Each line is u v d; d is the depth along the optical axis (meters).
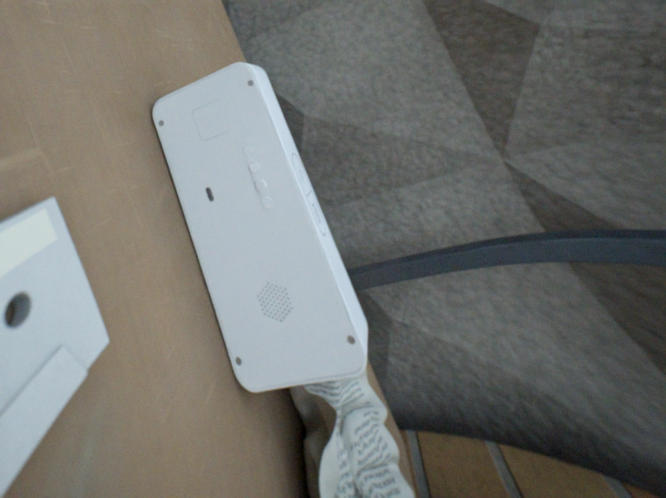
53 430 0.149
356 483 0.312
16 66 0.188
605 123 0.496
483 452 0.503
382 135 0.560
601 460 0.520
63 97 0.207
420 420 0.568
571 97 0.496
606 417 0.511
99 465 0.160
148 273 0.211
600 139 0.500
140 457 0.175
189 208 0.257
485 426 0.546
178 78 0.332
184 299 0.229
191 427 0.202
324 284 0.225
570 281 0.514
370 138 0.565
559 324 0.515
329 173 0.593
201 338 0.230
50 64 0.208
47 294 0.149
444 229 0.540
